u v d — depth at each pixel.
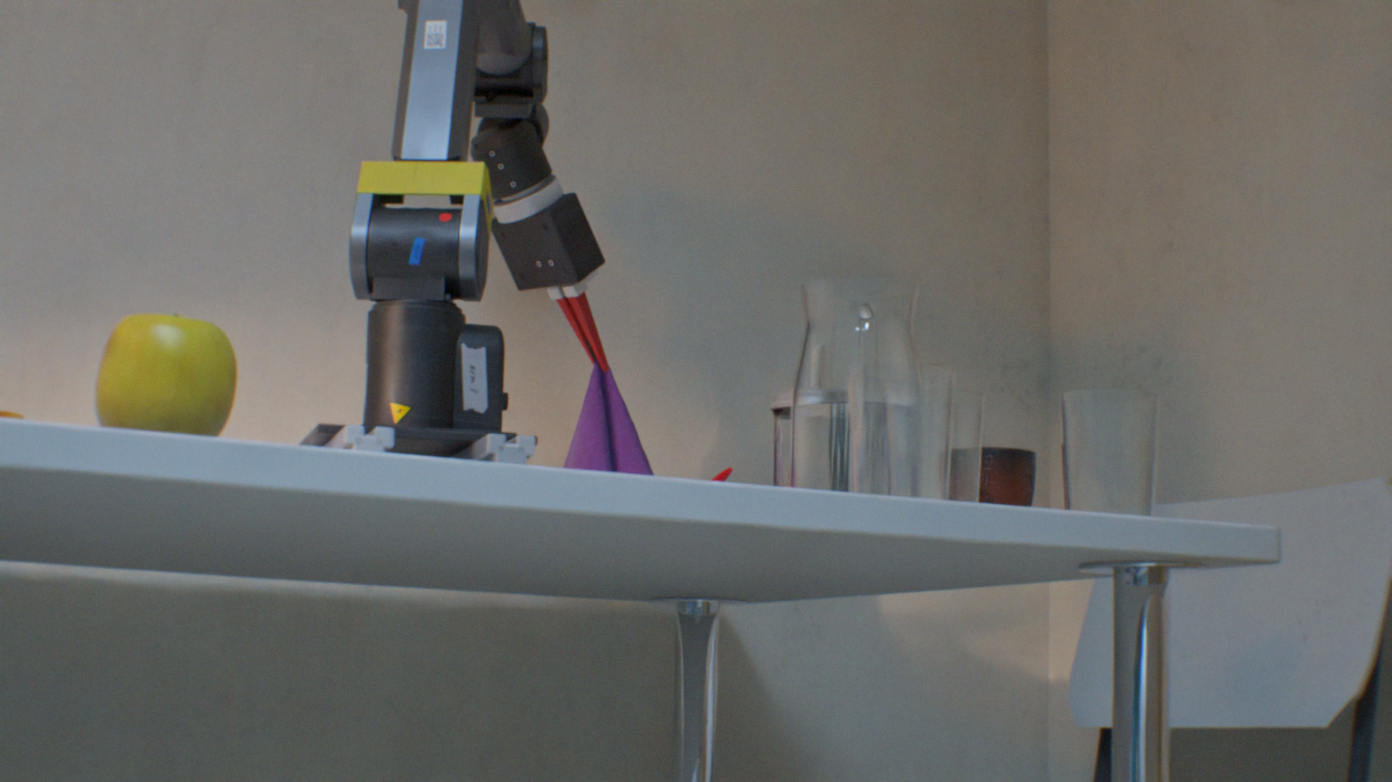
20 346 1.874
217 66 1.995
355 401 2.026
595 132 2.187
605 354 2.163
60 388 1.888
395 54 2.087
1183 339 2.259
